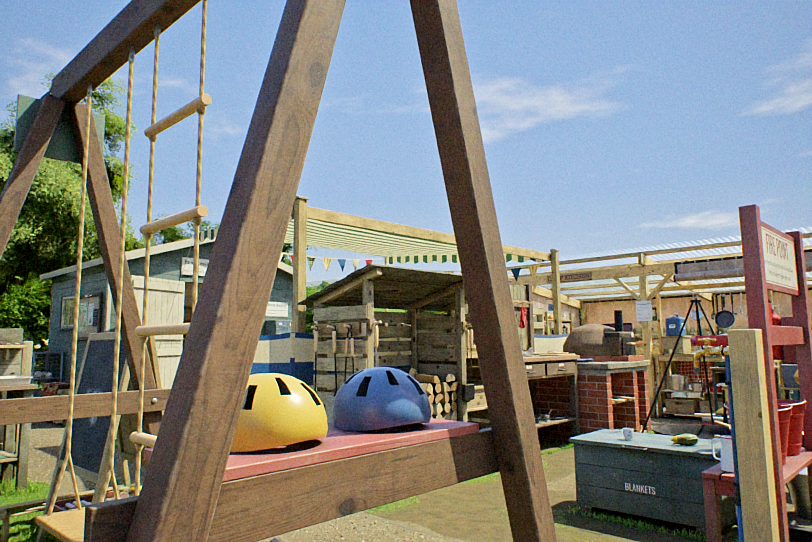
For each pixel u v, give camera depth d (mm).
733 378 2320
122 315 2444
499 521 3411
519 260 7649
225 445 734
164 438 723
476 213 1170
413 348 5059
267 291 799
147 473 721
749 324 2564
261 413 917
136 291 7988
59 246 16141
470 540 3092
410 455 1065
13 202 2197
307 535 3205
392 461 1031
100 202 2421
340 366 4126
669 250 7861
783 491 2463
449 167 1191
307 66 888
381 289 4555
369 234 6103
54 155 2378
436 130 1196
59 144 2395
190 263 8974
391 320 4941
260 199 805
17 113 2297
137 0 1855
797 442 2992
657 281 9655
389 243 6718
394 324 13635
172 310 8581
